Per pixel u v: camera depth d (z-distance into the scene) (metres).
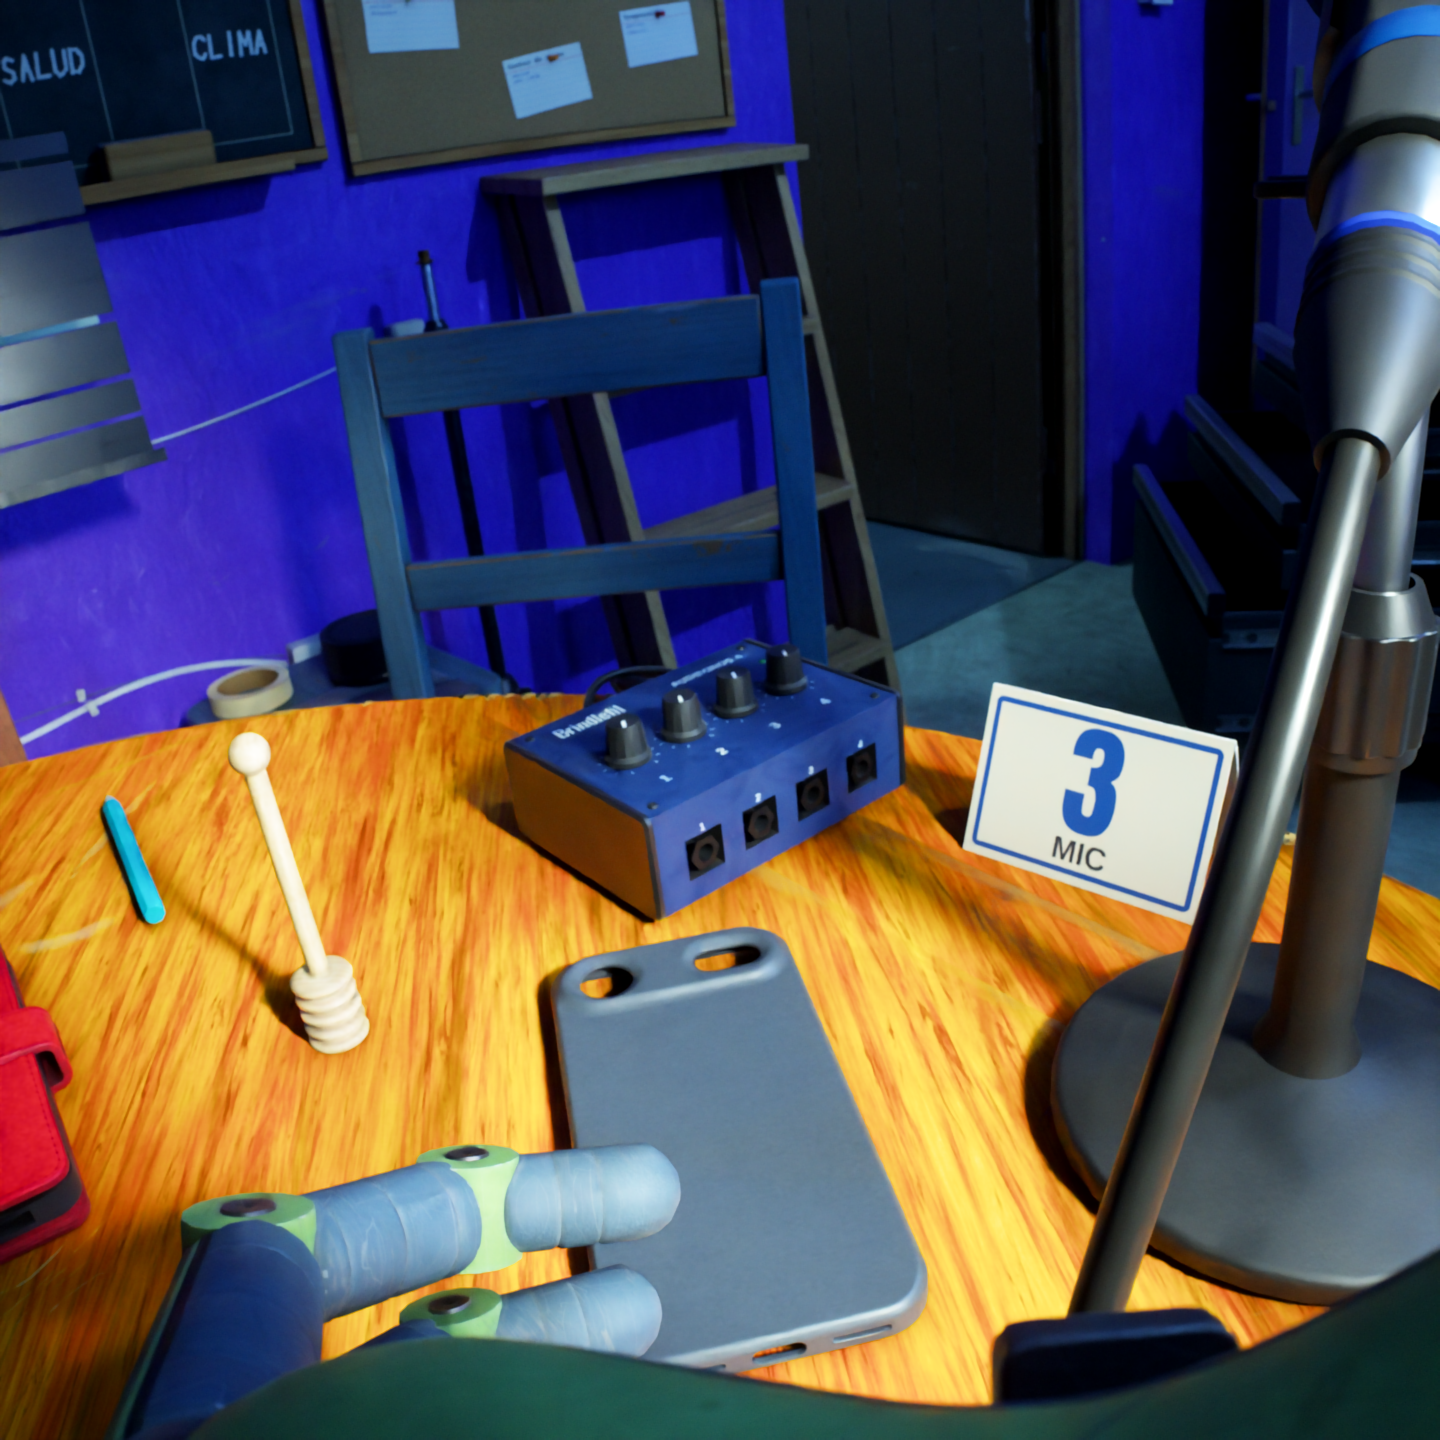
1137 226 2.512
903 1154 0.325
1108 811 0.416
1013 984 0.383
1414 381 0.129
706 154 1.631
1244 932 0.120
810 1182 0.307
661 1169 0.174
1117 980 0.360
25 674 1.391
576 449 1.667
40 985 0.437
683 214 1.794
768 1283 0.280
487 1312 0.157
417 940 0.441
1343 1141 0.281
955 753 0.521
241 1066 0.386
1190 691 1.785
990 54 2.449
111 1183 0.342
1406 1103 0.287
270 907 0.471
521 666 1.849
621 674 0.563
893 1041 0.366
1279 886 0.410
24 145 1.040
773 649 0.486
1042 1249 0.291
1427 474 1.497
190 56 1.290
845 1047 0.366
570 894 0.457
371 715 0.624
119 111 1.262
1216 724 1.706
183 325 1.394
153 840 0.530
